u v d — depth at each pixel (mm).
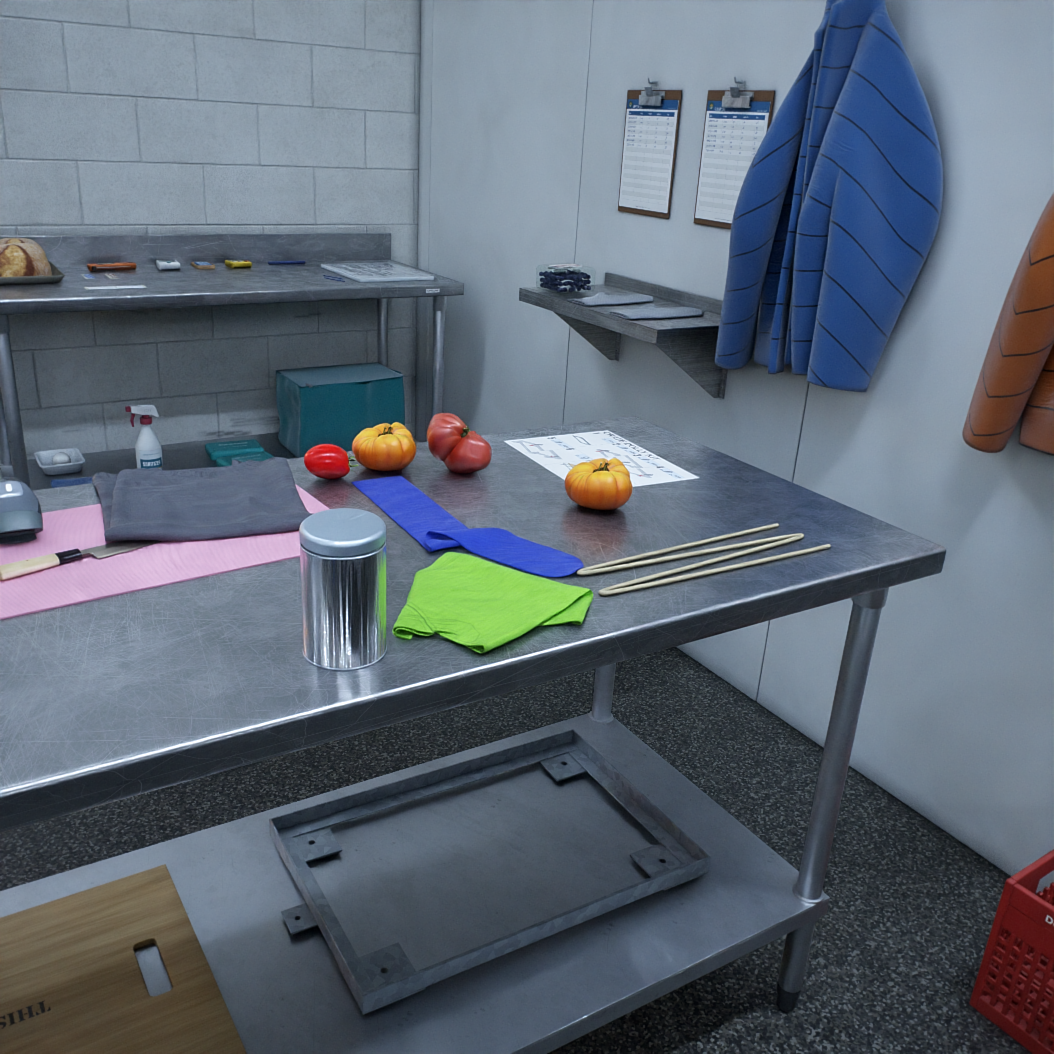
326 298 3186
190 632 1057
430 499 1458
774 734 2538
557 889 1631
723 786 2324
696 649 2858
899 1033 1704
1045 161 1795
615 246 2890
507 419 3572
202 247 3506
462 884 1630
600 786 1892
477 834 1746
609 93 2807
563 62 2966
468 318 3702
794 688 2545
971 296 1959
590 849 1725
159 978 1423
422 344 4066
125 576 1168
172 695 943
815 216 2016
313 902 1519
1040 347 1685
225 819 2125
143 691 946
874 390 2191
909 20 1981
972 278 1951
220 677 977
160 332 3573
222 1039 1322
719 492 1559
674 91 2572
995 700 2052
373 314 3976
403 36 3657
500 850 1711
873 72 1941
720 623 1193
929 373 2066
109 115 3252
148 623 1070
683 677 2779
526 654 1051
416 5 3643
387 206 3851
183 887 1591
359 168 3742
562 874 1664
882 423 2186
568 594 1155
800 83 2073
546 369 3303
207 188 3487
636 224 2794
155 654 1011
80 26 3125
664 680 2759
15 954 1434
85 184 3285
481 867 1669
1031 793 2015
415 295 3344
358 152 3719
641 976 1472
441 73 3593
